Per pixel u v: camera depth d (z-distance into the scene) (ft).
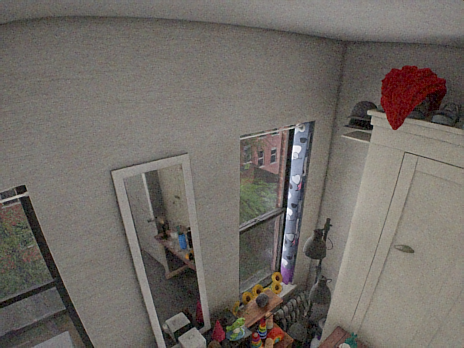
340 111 6.767
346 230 7.702
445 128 3.892
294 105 5.712
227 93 4.481
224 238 5.773
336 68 6.231
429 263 4.808
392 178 4.924
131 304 4.739
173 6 2.589
